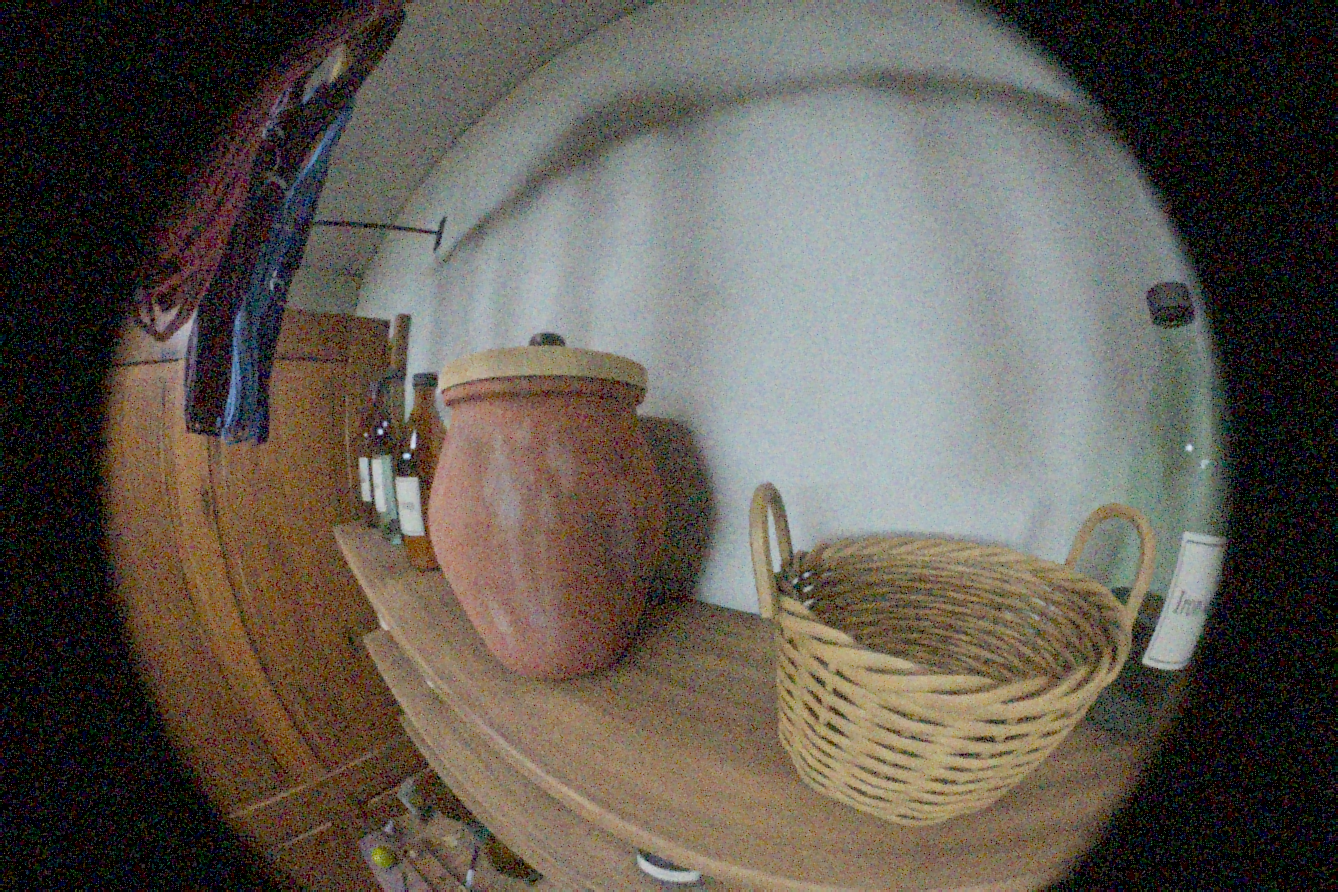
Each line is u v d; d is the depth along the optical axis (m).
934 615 0.168
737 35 0.185
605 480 0.174
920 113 0.132
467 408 0.165
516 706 0.160
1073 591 0.080
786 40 0.161
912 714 0.066
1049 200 0.091
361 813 0.344
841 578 0.188
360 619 0.562
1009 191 0.115
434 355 0.553
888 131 0.159
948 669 0.158
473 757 0.303
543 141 0.367
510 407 0.160
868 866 0.051
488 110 0.473
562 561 0.156
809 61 0.163
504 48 0.277
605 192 0.318
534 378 0.155
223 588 0.233
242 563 0.291
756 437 0.273
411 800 0.431
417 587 0.294
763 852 0.072
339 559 0.530
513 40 0.260
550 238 0.367
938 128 0.130
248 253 0.065
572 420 0.170
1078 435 0.128
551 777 0.112
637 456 0.201
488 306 0.443
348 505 0.566
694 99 0.242
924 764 0.061
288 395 0.399
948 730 0.057
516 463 0.154
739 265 0.260
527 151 0.388
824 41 0.141
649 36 0.240
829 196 0.208
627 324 0.322
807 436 0.253
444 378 0.164
